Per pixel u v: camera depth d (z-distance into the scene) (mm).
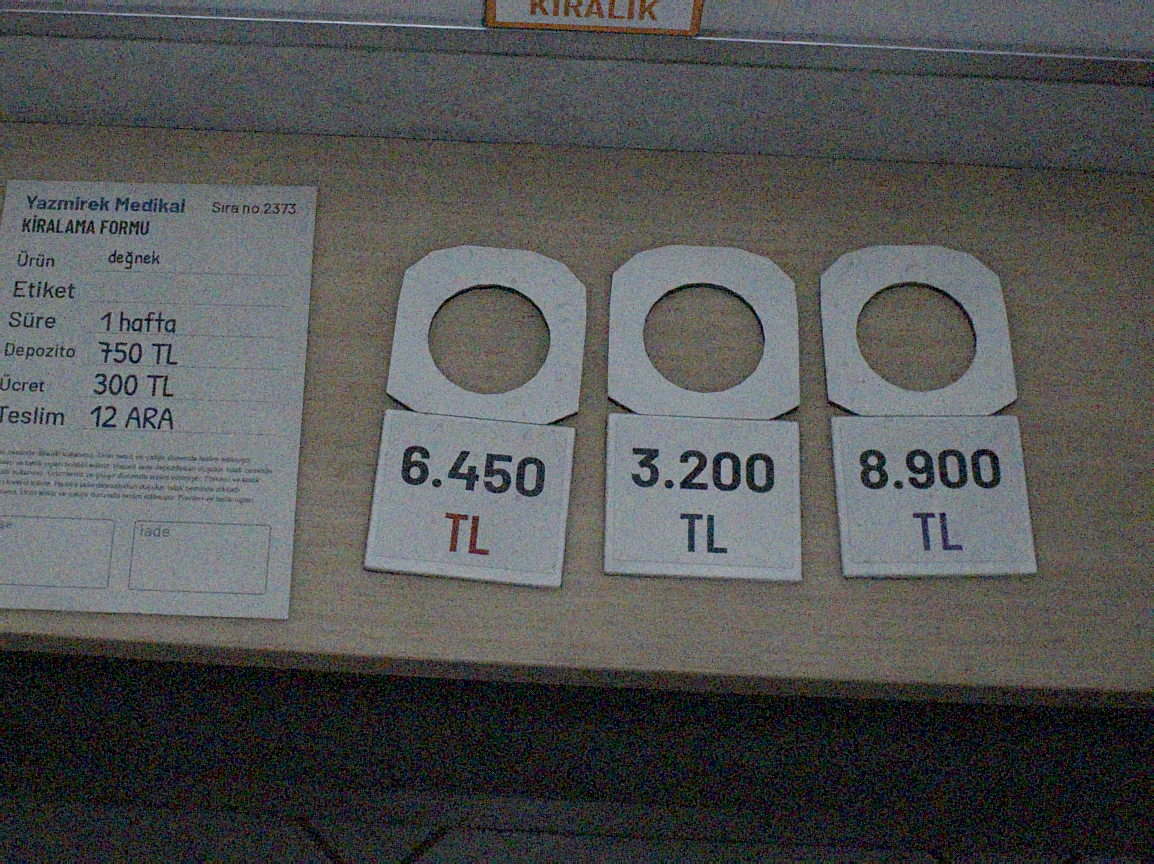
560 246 698
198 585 642
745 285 685
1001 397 663
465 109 708
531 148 717
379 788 1425
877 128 700
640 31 598
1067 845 1452
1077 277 686
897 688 627
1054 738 1244
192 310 688
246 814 1509
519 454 658
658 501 649
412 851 1493
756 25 625
